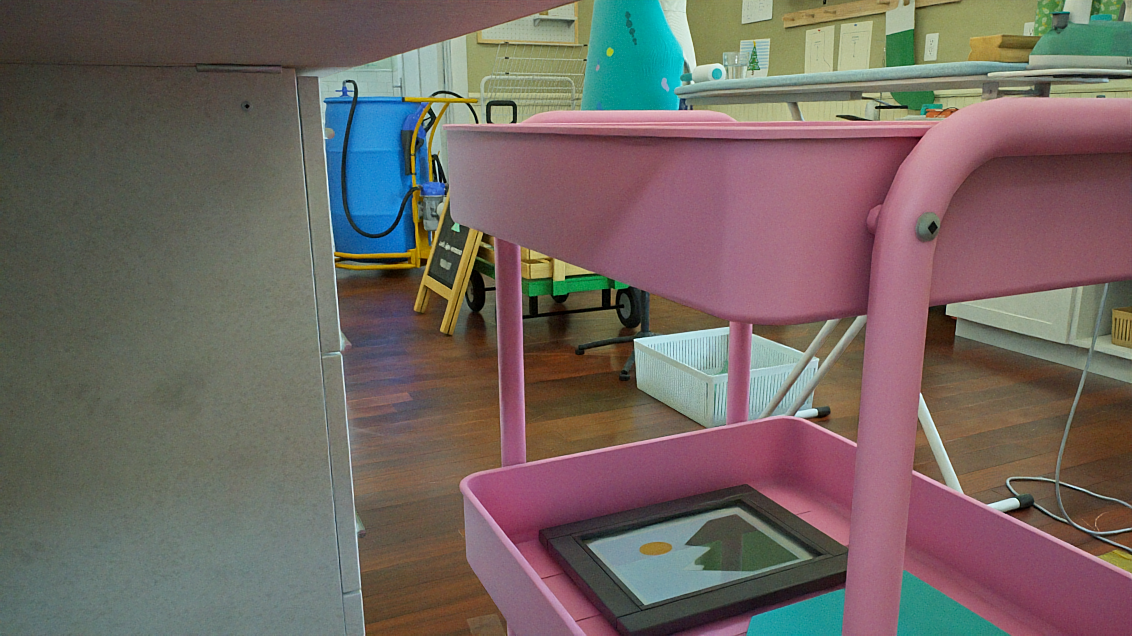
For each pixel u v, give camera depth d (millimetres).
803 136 294
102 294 665
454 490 1854
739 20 4895
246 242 702
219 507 741
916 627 595
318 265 733
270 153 694
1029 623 618
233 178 687
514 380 717
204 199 681
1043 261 367
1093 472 1925
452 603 1420
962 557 674
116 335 676
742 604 627
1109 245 384
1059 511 1737
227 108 673
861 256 321
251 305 715
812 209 306
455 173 615
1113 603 562
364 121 4151
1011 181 347
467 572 1518
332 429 771
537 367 2770
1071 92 3140
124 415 691
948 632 589
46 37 423
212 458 729
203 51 515
